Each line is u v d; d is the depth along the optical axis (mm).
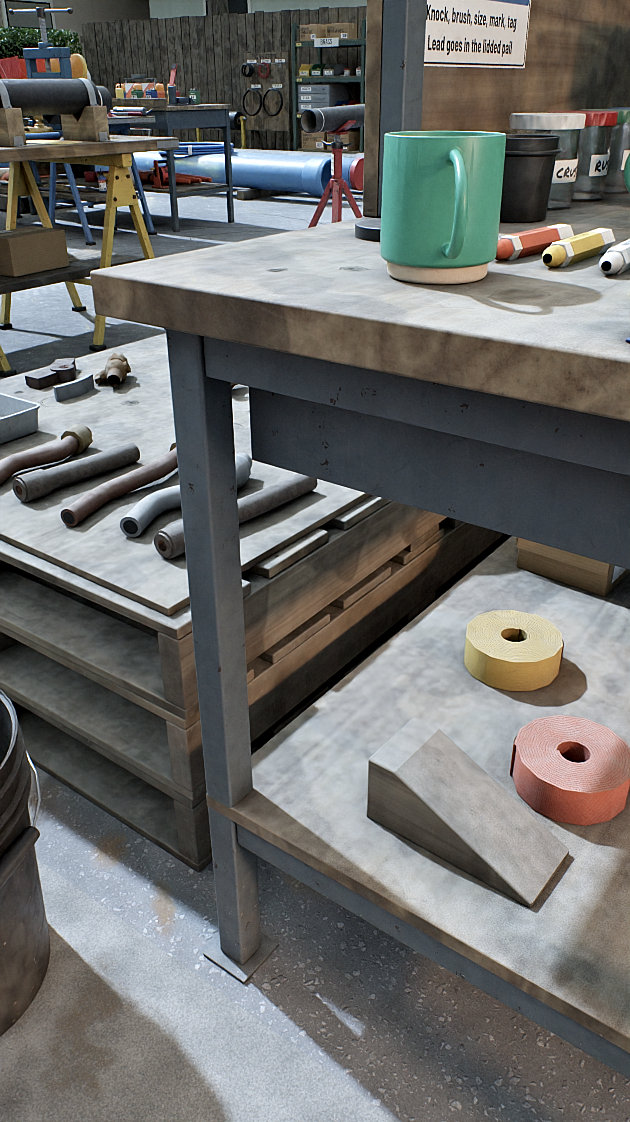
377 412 646
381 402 640
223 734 926
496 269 705
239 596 871
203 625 872
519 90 1160
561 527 654
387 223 647
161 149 3600
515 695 1152
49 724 1512
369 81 921
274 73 10670
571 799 935
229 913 1073
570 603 1356
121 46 12484
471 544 1705
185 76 12026
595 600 1363
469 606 1349
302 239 846
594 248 741
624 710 1124
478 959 818
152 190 6690
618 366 480
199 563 836
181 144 9397
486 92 1093
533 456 645
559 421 562
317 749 1061
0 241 3502
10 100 3121
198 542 825
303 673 1319
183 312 663
